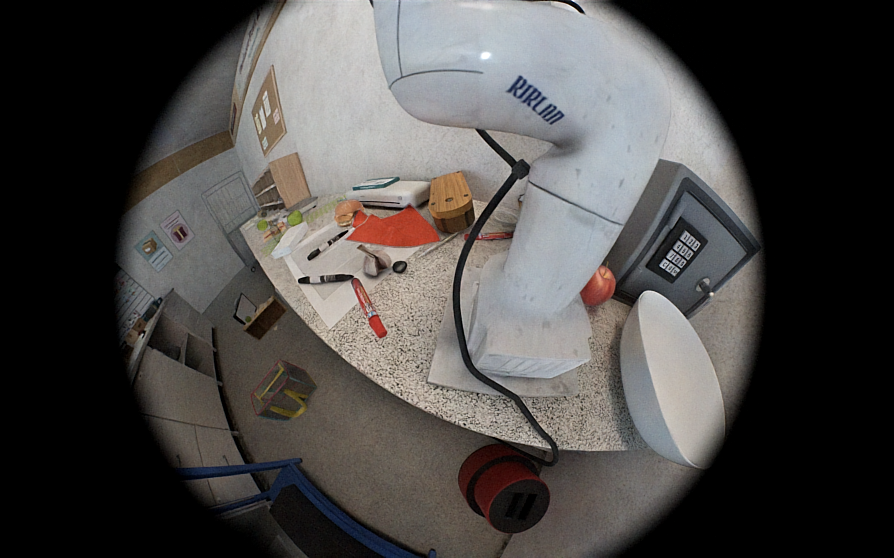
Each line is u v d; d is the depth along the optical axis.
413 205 0.471
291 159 0.664
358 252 0.354
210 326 0.828
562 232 0.075
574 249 0.075
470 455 0.578
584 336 0.108
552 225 0.078
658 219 0.099
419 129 0.441
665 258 0.112
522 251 0.110
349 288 0.277
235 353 0.816
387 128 0.467
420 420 0.749
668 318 0.118
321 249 0.359
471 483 0.377
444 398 0.160
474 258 0.328
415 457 0.586
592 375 0.150
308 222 0.545
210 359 0.578
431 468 0.539
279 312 1.186
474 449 0.613
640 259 0.154
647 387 0.062
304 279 0.275
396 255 0.339
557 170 0.060
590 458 0.250
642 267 0.159
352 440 0.617
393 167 0.600
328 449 0.539
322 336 0.210
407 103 0.053
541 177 0.072
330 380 0.875
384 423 0.723
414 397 0.161
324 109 0.423
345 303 0.254
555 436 0.109
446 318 0.215
